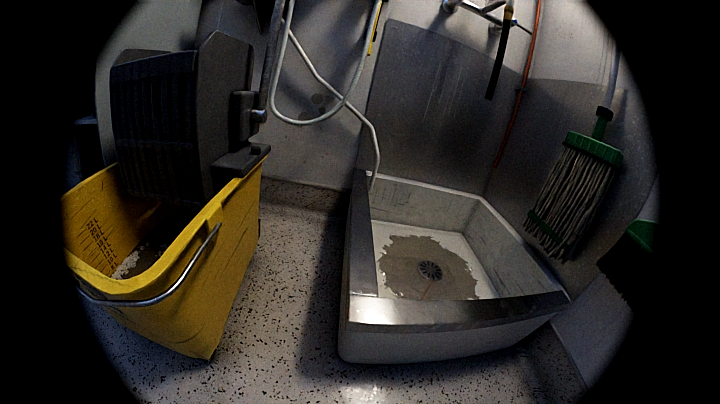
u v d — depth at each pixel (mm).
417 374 377
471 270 671
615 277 199
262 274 553
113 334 199
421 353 354
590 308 264
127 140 210
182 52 170
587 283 296
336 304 529
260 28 494
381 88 635
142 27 231
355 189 614
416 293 544
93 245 180
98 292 110
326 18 513
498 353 427
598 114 267
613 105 239
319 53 576
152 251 323
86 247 161
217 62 226
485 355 425
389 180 758
